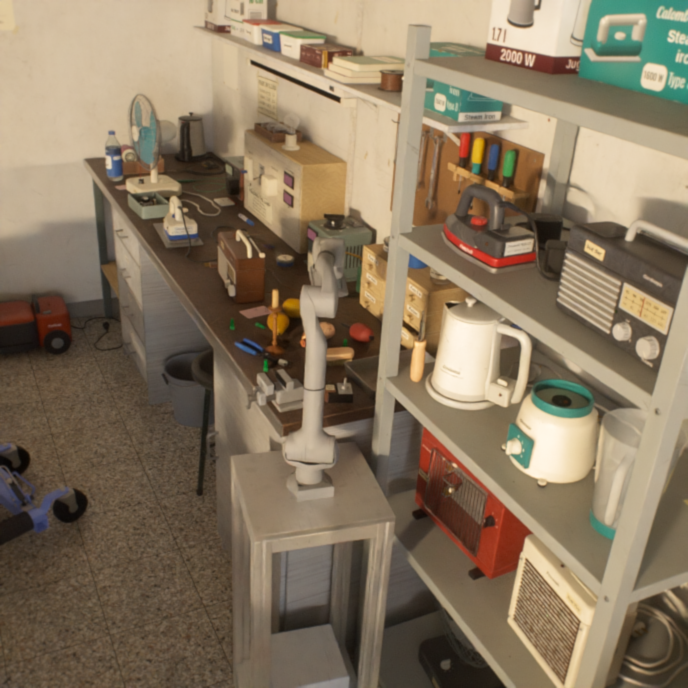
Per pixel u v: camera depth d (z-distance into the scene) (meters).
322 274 1.686
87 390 3.753
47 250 4.216
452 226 1.672
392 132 2.623
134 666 2.370
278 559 2.201
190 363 3.626
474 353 1.747
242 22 3.226
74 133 4.021
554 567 1.566
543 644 1.630
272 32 2.918
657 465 1.178
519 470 1.601
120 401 3.682
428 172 2.439
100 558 2.765
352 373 2.157
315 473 1.816
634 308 1.235
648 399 1.166
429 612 2.565
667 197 1.660
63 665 2.359
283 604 2.267
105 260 4.299
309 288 1.667
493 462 1.621
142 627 2.504
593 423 1.539
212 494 3.113
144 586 2.659
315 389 1.741
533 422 1.544
